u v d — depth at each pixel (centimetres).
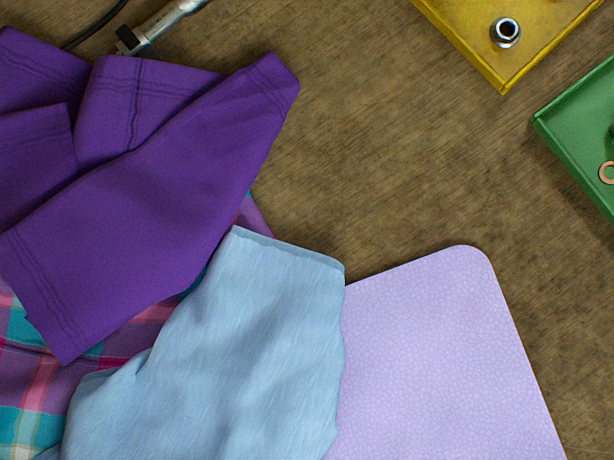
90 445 86.3
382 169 91.4
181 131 89.7
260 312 88.7
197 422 87.6
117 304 88.1
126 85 89.2
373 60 92.1
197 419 87.6
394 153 91.5
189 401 87.7
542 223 91.1
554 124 91.4
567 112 91.5
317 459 87.7
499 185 91.3
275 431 87.1
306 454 87.3
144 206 88.3
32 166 88.9
